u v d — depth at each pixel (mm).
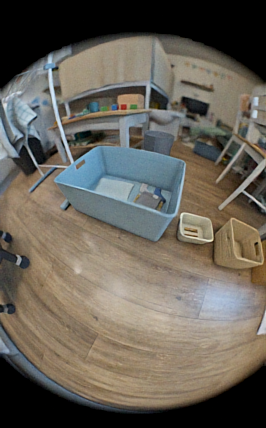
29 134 261
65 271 377
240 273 365
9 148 176
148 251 441
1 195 694
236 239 441
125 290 359
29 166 733
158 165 502
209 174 779
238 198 652
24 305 241
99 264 406
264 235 382
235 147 800
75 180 475
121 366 168
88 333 250
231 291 326
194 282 370
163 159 464
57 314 270
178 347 220
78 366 129
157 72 362
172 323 286
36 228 473
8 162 618
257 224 526
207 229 447
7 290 242
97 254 427
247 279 340
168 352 210
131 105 419
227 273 375
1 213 531
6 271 301
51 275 358
